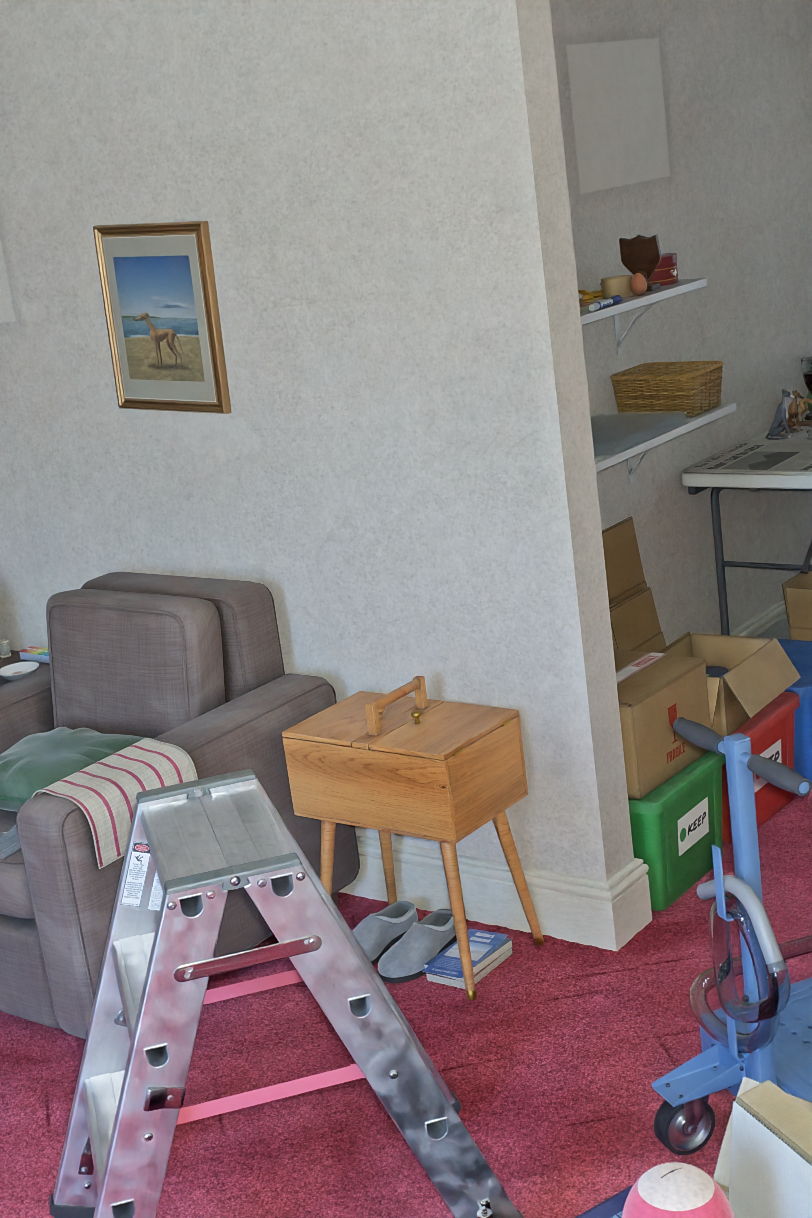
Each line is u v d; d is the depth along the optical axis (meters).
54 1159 3.230
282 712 3.813
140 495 4.251
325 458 3.847
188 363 3.992
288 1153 3.150
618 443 4.289
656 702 3.842
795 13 5.389
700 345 5.037
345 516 3.861
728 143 5.092
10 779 3.712
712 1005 3.468
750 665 4.187
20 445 4.474
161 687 3.879
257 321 3.850
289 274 3.753
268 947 2.526
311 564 3.968
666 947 3.729
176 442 4.120
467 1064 3.369
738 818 2.683
